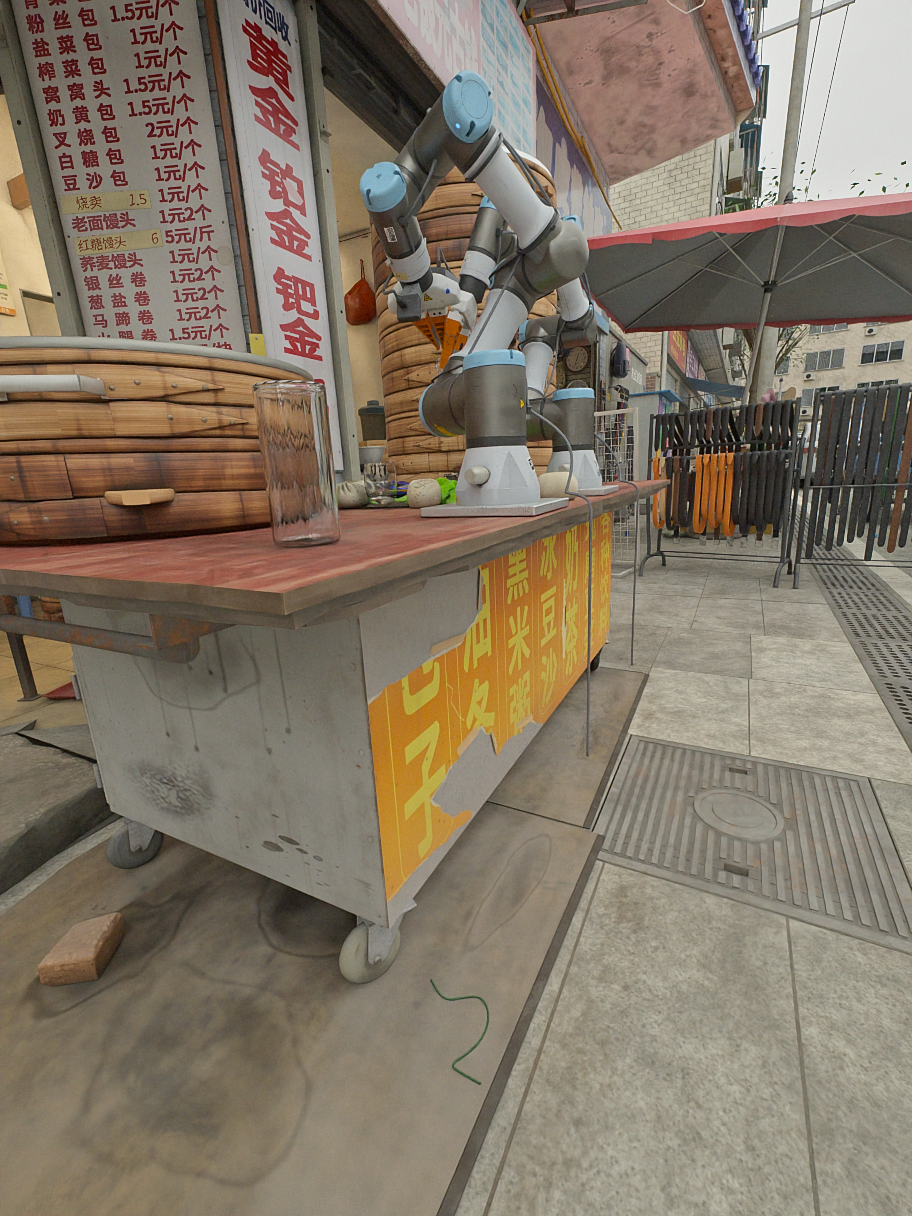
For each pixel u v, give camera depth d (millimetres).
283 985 813
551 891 964
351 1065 700
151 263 1965
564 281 796
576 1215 557
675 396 8419
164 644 429
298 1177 594
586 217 5458
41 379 544
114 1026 769
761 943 849
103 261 1980
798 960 819
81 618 929
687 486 3552
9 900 1022
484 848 1081
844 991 771
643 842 1083
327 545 508
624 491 1223
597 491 1090
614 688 1819
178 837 959
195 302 1983
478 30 2536
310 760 738
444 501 1033
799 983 784
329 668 677
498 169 709
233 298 1966
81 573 410
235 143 1889
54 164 1915
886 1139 608
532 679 1216
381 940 789
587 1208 562
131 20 1783
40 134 1904
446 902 951
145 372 596
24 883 1064
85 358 576
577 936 877
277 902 972
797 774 1294
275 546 520
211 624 466
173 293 1983
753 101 5579
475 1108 647
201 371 631
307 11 2067
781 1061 686
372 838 717
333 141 2718
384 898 736
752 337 12198
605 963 827
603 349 6649
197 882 1032
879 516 6190
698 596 3010
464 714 910
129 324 2028
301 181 2133
